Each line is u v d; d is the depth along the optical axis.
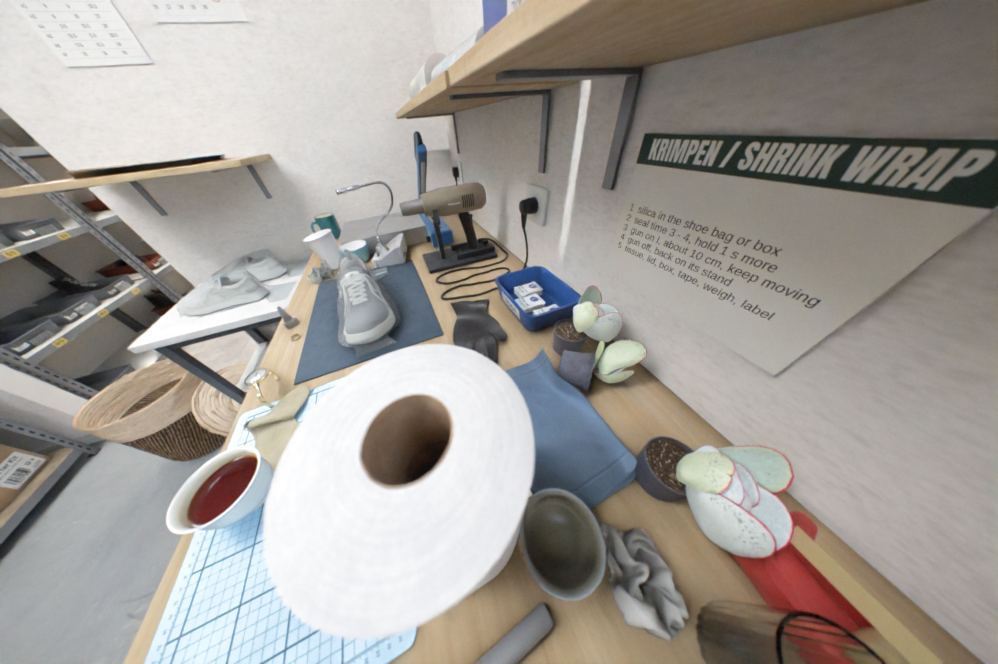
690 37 0.163
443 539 0.082
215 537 0.262
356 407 0.125
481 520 0.085
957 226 0.136
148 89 0.709
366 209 1.131
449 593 0.072
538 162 0.513
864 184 0.160
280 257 1.118
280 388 0.422
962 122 0.130
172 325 0.815
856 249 0.171
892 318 0.169
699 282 0.280
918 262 0.150
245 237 1.022
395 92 0.919
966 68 0.125
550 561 0.221
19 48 0.599
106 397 1.067
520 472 0.096
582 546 0.223
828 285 0.189
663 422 0.328
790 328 0.217
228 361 1.759
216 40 0.702
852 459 0.208
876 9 0.133
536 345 0.458
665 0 0.104
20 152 1.322
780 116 0.190
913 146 0.141
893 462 0.187
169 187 0.849
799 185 0.188
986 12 0.117
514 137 0.570
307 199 1.023
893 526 0.196
